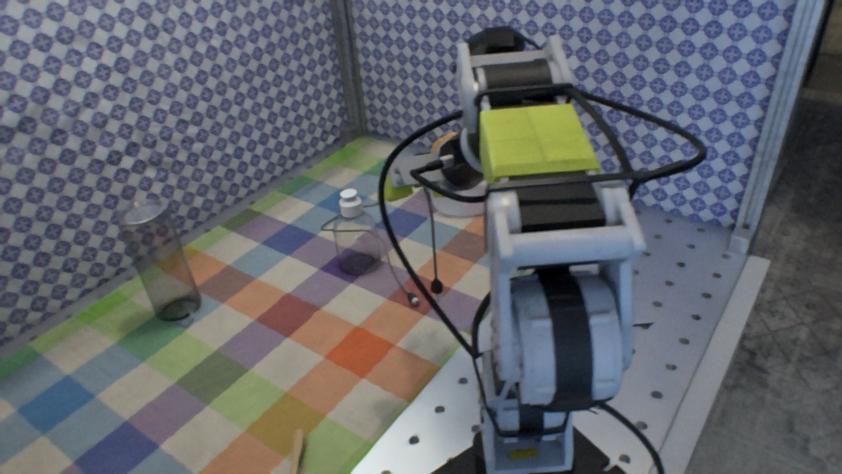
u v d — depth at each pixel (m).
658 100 0.930
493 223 0.351
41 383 0.799
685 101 0.908
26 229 0.844
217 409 0.744
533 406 0.376
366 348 0.809
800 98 3.181
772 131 0.837
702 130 0.915
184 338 0.849
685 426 0.683
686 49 0.870
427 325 0.837
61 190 0.868
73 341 0.860
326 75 1.229
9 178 0.808
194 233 1.063
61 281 0.907
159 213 0.791
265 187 1.176
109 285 0.960
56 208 0.869
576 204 0.358
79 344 0.854
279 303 0.895
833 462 1.513
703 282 0.870
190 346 0.836
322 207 1.101
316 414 0.727
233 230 1.061
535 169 0.382
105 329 0.876
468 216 1.046
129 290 0.945
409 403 0.731
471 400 0.729
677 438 0.671
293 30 1.126
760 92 0.842
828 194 2.456
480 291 0.886
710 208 0.970
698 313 0.821
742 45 0.825
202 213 1.079
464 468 0.646
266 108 1.128
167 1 0.913
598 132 1.017
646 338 0.791
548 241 0.333
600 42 0.937
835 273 2.073
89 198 0.904
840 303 1.956
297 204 1.116
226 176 1.099
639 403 0.709
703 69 0.870
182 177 1.024
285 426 0.716
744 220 0.918
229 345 0.832
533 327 0.350
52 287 0.898
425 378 0.761
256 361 0.804
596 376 0.352
